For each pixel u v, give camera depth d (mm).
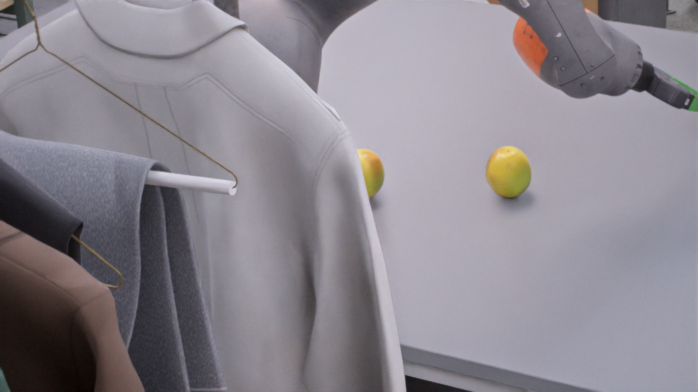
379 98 3796
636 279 3105
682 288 3071
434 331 2998
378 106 3762
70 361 1622
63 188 1872
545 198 3375
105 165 1857
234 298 2051
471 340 2968
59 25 2078
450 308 3057
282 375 2109
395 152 3574
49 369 1630
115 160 1856
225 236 2028
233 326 2064
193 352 1963
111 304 1605
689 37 3978
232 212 2016
